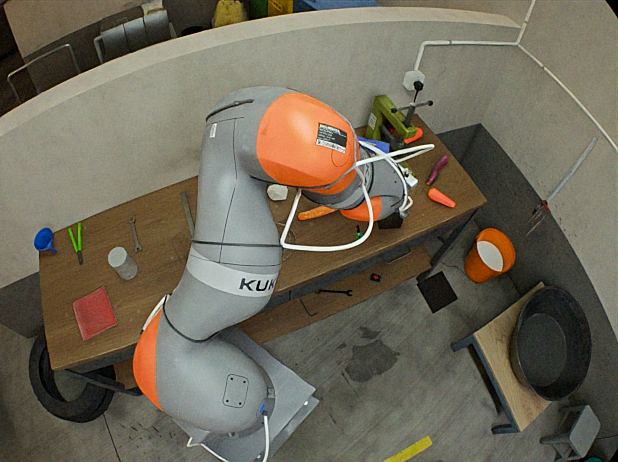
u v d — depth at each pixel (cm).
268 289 49.8
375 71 117.9
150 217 116.2
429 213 120.6
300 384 89.9
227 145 45.9
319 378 166.2
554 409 149.0
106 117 88.0
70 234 110.4
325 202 61.9
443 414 155.1
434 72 129.2
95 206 114.0
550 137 133.4
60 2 208.2
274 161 42.5
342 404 159.5
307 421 154.9
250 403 51.1
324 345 175.0
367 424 154.0
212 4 294.4
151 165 112.2
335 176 45.2
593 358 129.7
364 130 140.2
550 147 135.8
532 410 127.3
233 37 88.4
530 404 129.1
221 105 47.7
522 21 116.7
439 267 198.7
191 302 47.5
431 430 150.9
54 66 260.5
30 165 84.7
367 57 110.7
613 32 70.0
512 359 136.7
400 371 168.0
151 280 104.7
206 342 53.8
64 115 79.2
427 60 121.6
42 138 80.4
